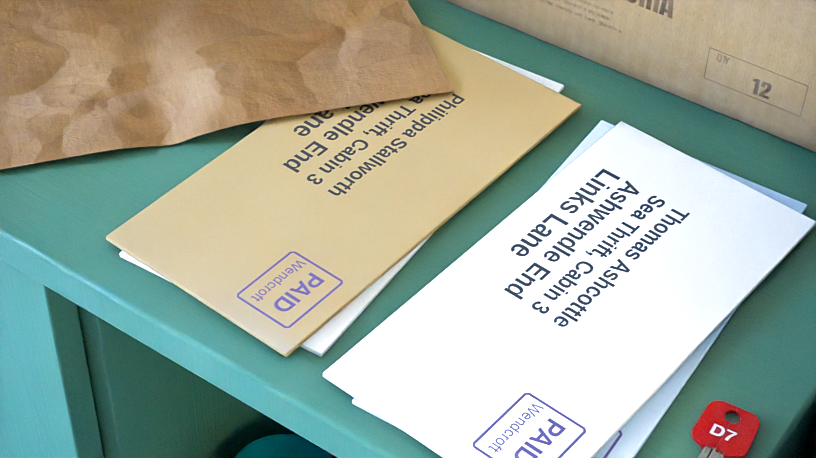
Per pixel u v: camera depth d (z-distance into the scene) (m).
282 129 0.755
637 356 0.654
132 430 0.842
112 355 0.792
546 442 0.619
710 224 0.714
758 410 0.640
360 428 0.628
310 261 0.689
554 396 0.636
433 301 0.674
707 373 0.654
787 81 0.743
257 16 0.824
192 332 0.663
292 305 0.670
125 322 0.683
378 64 0.791
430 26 0.828
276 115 0.758
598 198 0.725
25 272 0.713
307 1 0.836
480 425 0.624
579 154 0.751
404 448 0.621
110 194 0.725
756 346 0.666
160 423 0.864
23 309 0.764
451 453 0.614
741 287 0.685
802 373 0.656
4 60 0.793
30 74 0.785
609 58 0.799
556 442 0.619
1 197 0.722
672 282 0.686
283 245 0.696
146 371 0.828
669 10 0.759
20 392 0.822
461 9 0.840
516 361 0.650
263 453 0.901
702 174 0.739
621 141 0.755
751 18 0.734
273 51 0.795
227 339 0.661
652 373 0.647
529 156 0.753
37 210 0.716
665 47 0.774
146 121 0.759
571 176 0.735
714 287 0.684
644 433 0.627
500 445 0.617
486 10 0.829
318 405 0.636
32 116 0.755
